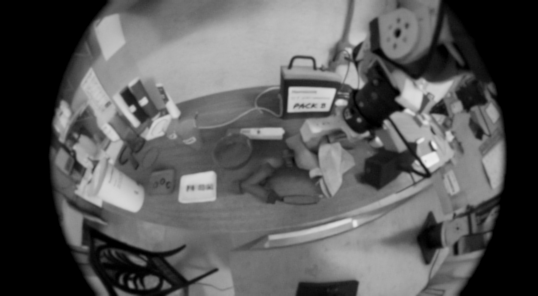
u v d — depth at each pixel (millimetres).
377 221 240
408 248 176
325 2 243
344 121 178
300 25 341
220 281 698
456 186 748
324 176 288
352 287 148
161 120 449
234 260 204
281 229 1003
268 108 466
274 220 260
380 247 201
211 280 690
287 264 204
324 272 188
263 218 262
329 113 424
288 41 401
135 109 368
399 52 52
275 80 561
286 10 284
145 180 290
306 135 181
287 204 280
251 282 178
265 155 352
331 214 264
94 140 379
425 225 188
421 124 451
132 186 217
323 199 282
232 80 523
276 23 330
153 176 295
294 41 403
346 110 170
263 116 440
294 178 315
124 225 754
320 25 337
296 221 258
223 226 247
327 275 183
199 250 840
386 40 61
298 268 198
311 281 179
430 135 446
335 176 285
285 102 368
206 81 493
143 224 853
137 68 283
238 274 187
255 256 212
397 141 115
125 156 341
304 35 379
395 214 242
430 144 381
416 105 78
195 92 524
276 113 450
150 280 277
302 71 304
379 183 102
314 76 300
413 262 145
